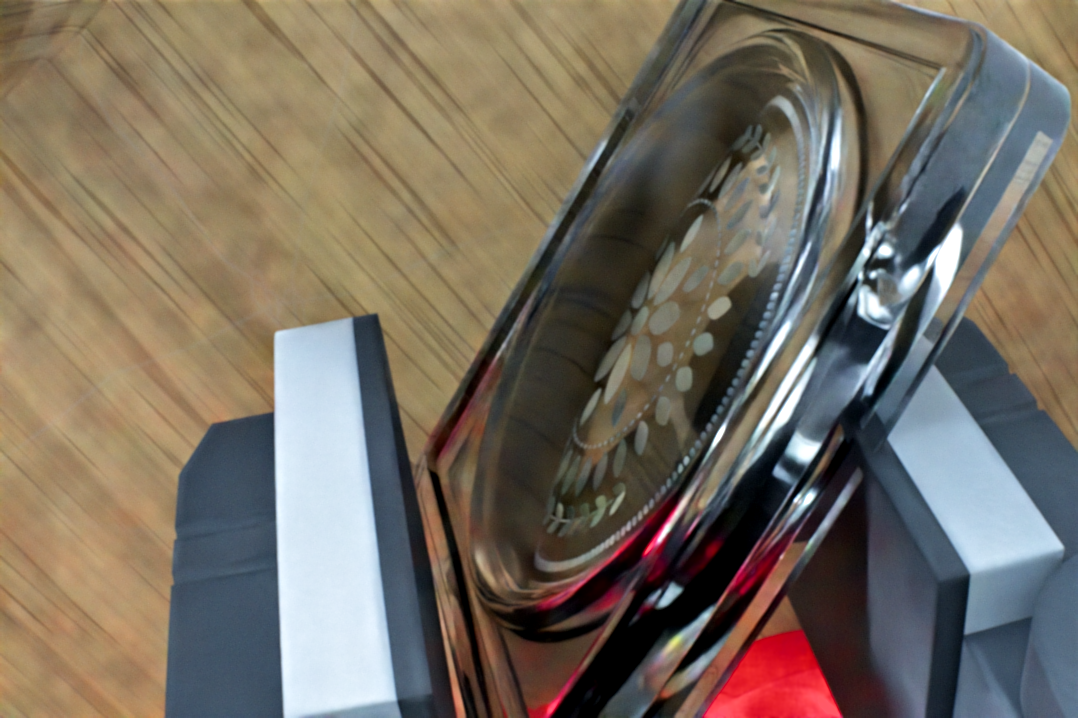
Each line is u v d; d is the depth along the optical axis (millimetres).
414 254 115
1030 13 116
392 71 109
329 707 59
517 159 113
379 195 112
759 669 127
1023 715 58
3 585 118
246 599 72
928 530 64
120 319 112
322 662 62
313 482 73
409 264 115
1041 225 124
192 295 113
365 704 59
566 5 110
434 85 110
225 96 108
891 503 66
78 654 122
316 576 67
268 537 76
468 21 109
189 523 78
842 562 77
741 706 122
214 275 112
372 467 74
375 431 77
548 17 110
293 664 62
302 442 76
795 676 123
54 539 118
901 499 66
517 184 114
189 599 72
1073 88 120
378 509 71
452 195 114
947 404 72
